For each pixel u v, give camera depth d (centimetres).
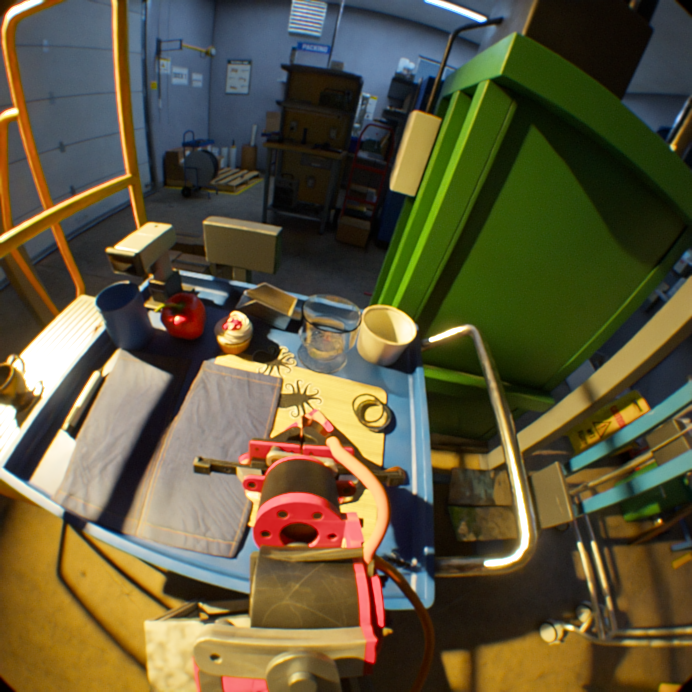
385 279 127.2
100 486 24.4
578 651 62.6
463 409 117.6
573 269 61.9
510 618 77.8
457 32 45.4
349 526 13.4
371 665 6.0
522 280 67.8
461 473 78.7
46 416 26.3
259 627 6.6
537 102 35.2
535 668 59.9
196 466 18.3
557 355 86.6
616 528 111.9
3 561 45.1
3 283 131.3
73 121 141.7
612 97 26.9
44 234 161.6
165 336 43.4
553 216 53.1
